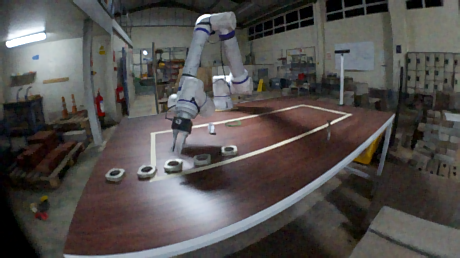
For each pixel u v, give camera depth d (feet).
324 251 2.537
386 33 15.671
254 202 1.358
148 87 26.939
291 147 2.470
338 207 3.862
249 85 4.720
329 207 3.935
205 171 1.861
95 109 7.054
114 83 11.350
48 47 7.074
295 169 1.877
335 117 3.784
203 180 1.679
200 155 2.163
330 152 2.198
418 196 2.066
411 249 0.516
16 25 2.612
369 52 17.876
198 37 3.280
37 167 2.640
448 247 0.322
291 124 3.515
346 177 5.206
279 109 4.825
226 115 4.347
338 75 22.197
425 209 1.837
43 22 4.155
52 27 5.205
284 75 29.171
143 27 30.928
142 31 30.931
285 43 30.757
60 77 8.063
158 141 2.629
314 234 3.085
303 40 27.004
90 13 5.878
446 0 8.926
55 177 3.027
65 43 8.055
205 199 1.375
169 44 34.622
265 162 2.081
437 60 10.321
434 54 10.550
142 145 2.410
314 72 25.586
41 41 6.242
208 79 27.025
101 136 7.326
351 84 10.303
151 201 1.232
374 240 0.703
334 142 2.499
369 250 0.640
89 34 6.387
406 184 2.365
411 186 2.262
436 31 10.692
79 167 4.659
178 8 34.601
